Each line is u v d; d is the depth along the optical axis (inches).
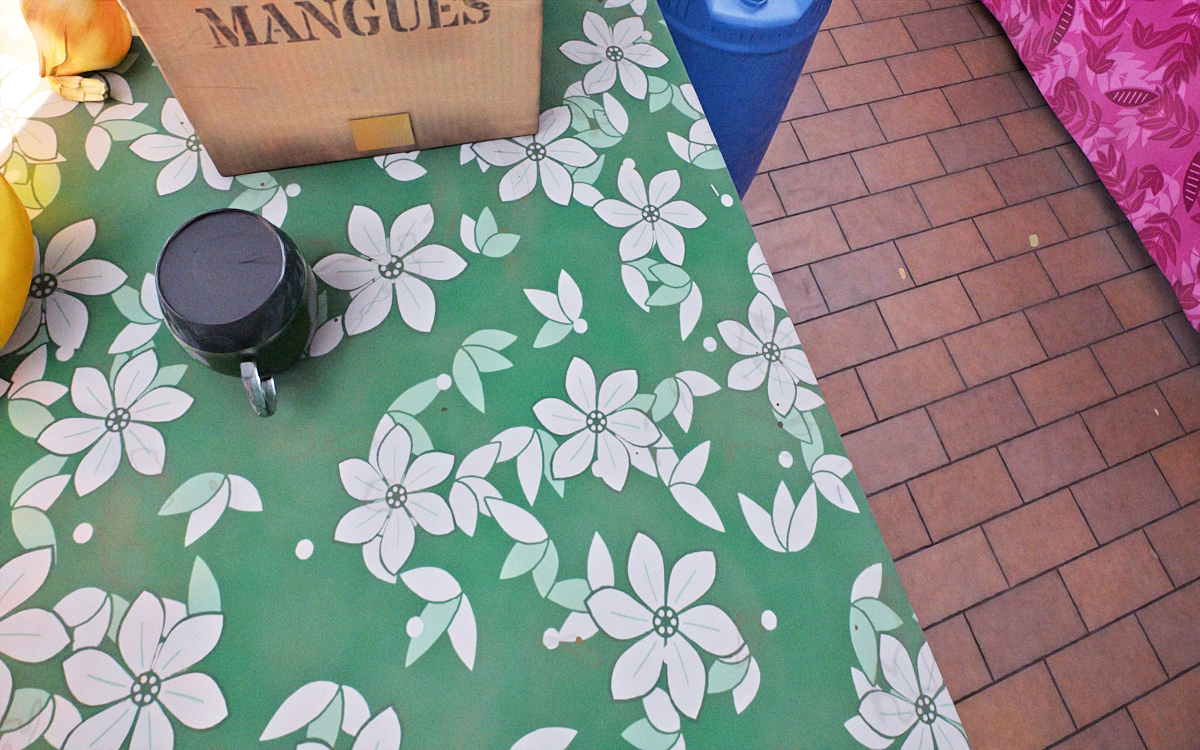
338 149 21.88
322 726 16.37
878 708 18.30
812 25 40.11
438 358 20.31
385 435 19.23
